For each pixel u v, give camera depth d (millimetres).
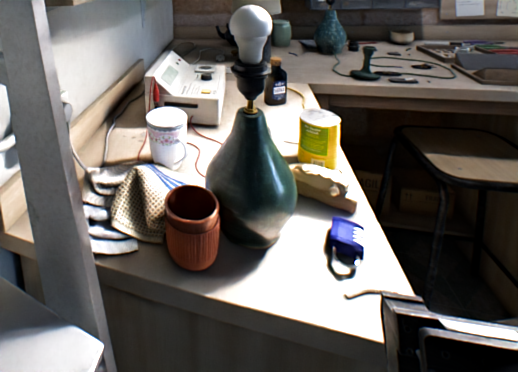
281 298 358
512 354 154
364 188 1284
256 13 422
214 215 399
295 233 451
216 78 920
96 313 323
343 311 335
